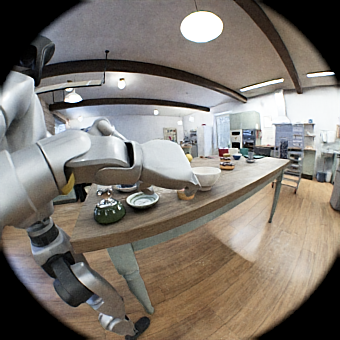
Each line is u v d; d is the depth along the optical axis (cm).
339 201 74.7
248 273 64.3
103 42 127.2
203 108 598.4
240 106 453.0
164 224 27.7
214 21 63.2
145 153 16.0
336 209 78.1
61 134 9.1
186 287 63.7
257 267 66.7
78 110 429.8
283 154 179.7
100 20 79.6
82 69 161.7
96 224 24.4
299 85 180.1
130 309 45.4
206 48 170.1
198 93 421.7
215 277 68.7
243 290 51.8
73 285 14.4
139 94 403.6
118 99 403.8
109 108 505.9
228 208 52.9
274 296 37.5
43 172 6.6
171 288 63.6
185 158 19.8
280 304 29.8
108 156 11.9
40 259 14.0
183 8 80.6
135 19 95.0
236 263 77.1
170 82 329.6
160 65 233.6
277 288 42.0
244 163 91.0
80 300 13.5
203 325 34.4
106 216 24.6
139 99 441.9
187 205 33.5
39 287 34.5
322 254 43.2
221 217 149.1
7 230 69.4
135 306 48.1
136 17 91.4
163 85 348.3
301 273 41.8
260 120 385.4
